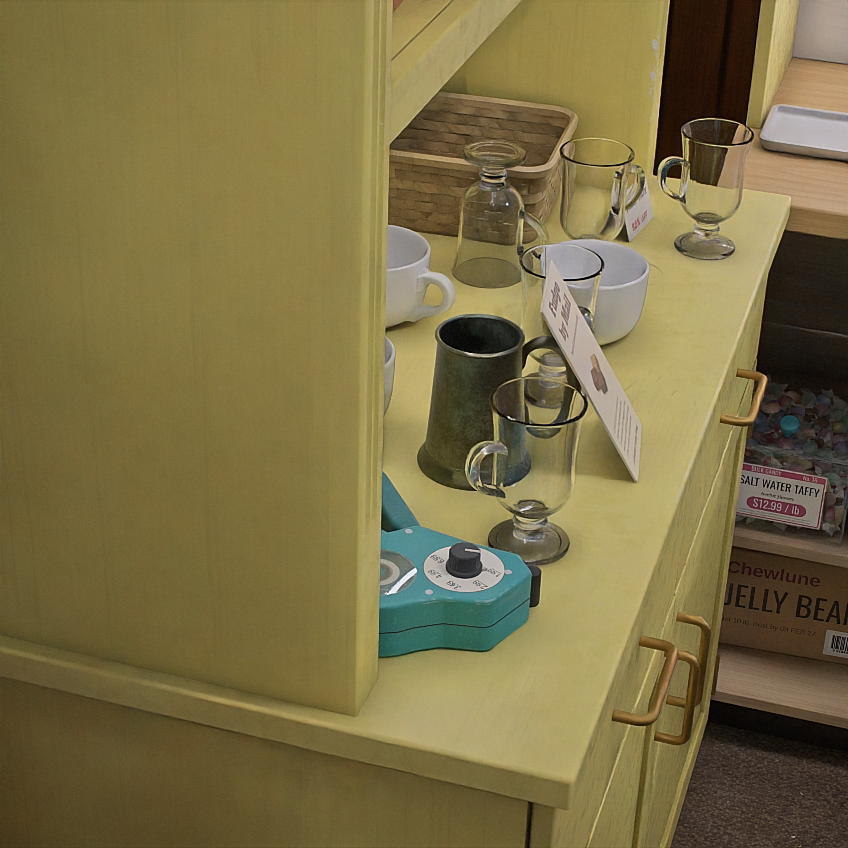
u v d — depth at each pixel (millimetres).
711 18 2781
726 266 2047
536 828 1362
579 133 2201
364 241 1169
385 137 1172
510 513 1602
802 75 2657
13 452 1337
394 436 1708
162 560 1343
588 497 1629
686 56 2821
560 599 1495
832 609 2686
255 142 1156
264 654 1357
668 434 1727
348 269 1179
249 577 1326
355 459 1249
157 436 1290
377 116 1148
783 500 2529
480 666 1417
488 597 1409
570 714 1370
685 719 1905
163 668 1394
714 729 2759
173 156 1178
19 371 1300
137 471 1311
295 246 1183
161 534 1332
